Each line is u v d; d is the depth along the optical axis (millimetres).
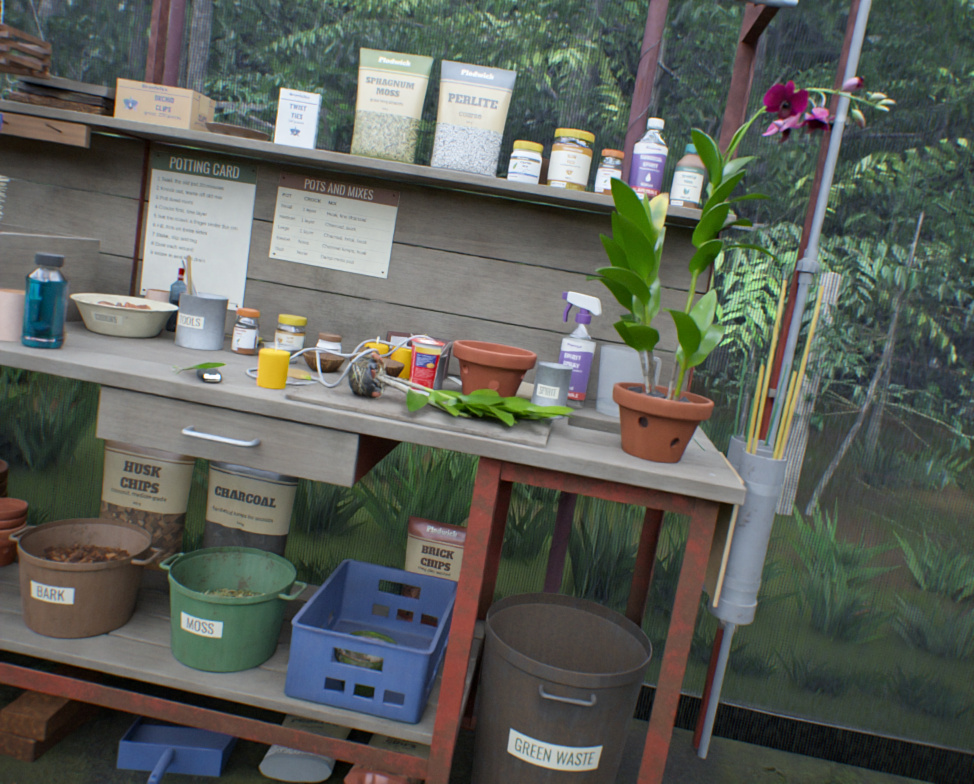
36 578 1540
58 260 1435
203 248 1948
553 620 1816
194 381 1381
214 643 1521
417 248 1893
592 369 1880
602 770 1553
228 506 1894
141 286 1978
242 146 1731
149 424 1381
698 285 1830
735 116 1795
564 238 1852
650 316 1369
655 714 1358
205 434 1334
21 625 1593
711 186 1369
